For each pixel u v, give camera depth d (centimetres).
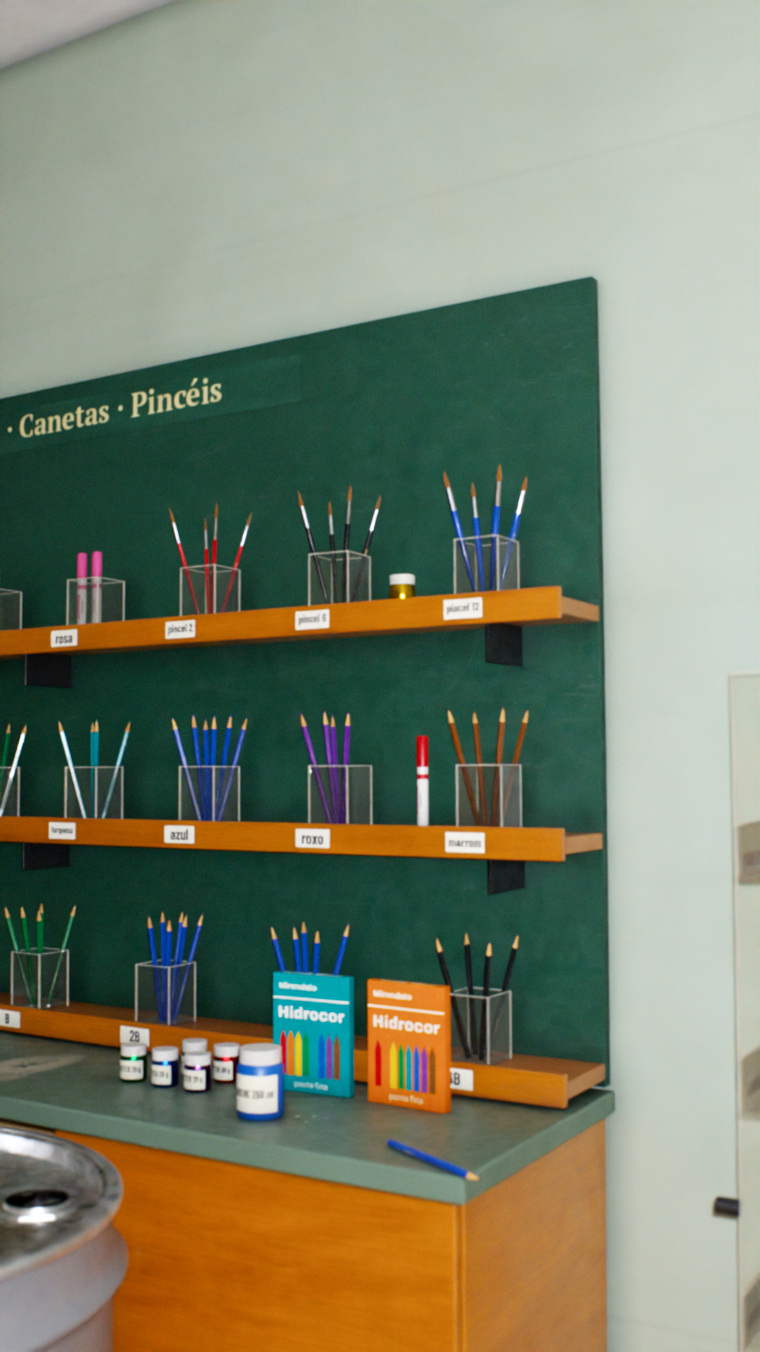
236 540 218.8
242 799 215.2
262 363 218.1
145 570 228.6
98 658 233.0
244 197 224.7
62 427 240.7
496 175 199.9
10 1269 120.0
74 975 231.9
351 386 208.9
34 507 243.3
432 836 180.9
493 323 196.5
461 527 186.4
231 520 219.6
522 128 198.1
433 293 204.4
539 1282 160.7
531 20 198.3
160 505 227.7
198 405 224.6
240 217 224.9
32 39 247.9
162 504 227.5
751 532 177.0
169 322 231.7
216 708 219.0
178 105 233.7
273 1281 154.8
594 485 186.8
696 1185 175.7
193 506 223.9
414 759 199.3
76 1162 156.5
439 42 206.4
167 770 223.6
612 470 187.7
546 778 188.1
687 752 179.9
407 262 207.2
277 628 196.1
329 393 210.9
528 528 191.7
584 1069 177.7
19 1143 164.1
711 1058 175.7
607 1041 182.2
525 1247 157.6
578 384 188.9
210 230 228.1
